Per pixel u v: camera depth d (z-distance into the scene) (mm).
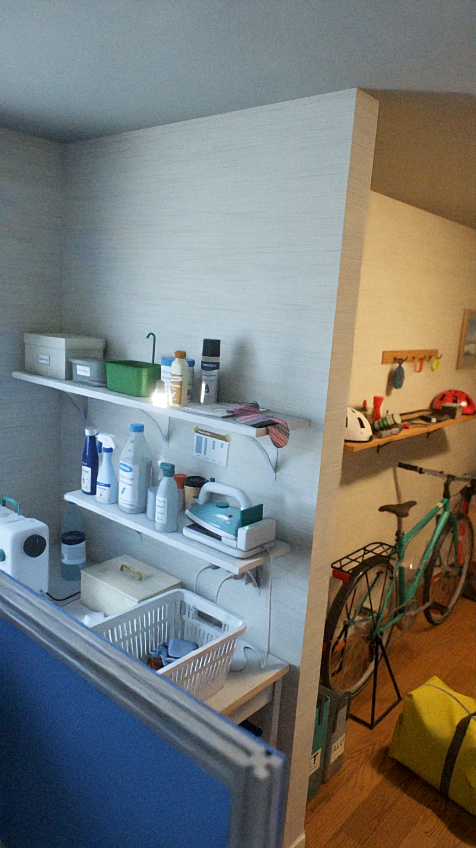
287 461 1822
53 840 1048
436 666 3266
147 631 1780
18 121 2083
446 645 3482
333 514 1859
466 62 1352
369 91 1570
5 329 2321
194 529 1843
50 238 2395
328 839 2154
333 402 1740
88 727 934
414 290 3374
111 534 2435
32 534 2034
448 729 2354
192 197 1955
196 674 1589
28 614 939
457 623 3742
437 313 3661
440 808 2323
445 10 1129
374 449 3354
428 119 1761
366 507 3408
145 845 867
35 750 1057
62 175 2385
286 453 1821
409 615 3182
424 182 2595
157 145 2031
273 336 1805
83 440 2490
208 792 763
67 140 2298
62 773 1003
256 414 1737
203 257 1952
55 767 1016
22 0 1205
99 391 1992
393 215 3047
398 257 3165
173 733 737
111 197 2212
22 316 2364
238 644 1958
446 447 4171
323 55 1367
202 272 1962
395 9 1138
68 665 876
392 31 1228
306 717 1966
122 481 2010
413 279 3340
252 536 1715
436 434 3993
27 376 2247
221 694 1703
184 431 2097
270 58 1404
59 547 2603
